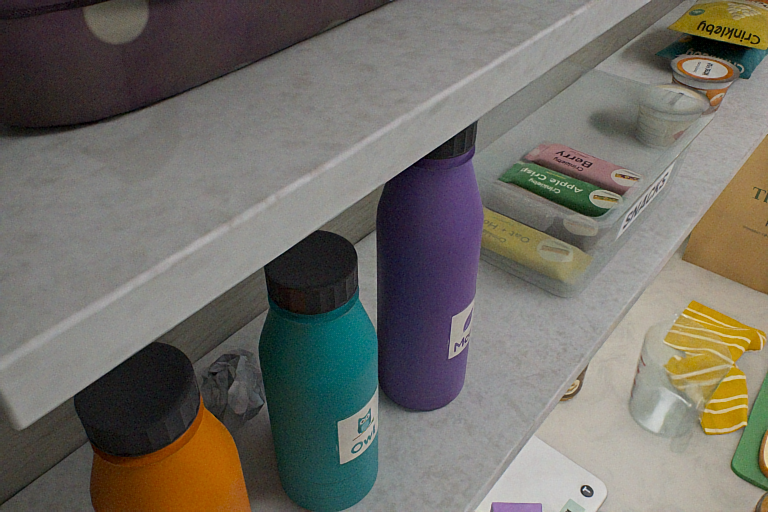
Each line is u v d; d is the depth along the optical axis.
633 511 0.946
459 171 0.390
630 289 0.613
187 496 0.299
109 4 0.173
